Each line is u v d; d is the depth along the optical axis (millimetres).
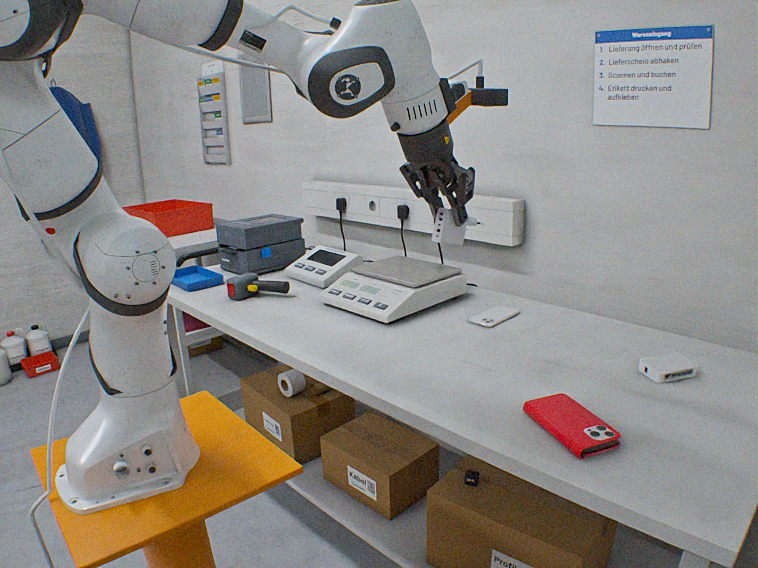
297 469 784
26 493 1942
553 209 1487
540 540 1089
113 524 655
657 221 1283
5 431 2384
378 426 1708
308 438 1771
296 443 1742
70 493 698
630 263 1360
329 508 1563
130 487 718
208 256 3104
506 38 1457
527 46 1419
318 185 2110
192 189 3069
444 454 1817
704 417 864
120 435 706
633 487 706
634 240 1339
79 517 664
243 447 839
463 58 1576
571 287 1503
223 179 2776
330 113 676
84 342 3506
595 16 1262
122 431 708
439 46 1627
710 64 1097
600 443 782
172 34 570
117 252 597
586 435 804
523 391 994
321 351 1200
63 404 2667
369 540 1436
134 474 720
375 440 1631
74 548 606
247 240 1757
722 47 1070
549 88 1406
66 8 490
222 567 1634
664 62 1171
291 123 2251
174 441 745
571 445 792
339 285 1509
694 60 1120
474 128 1611
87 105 3115
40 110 559
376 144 1923
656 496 682
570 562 1052
